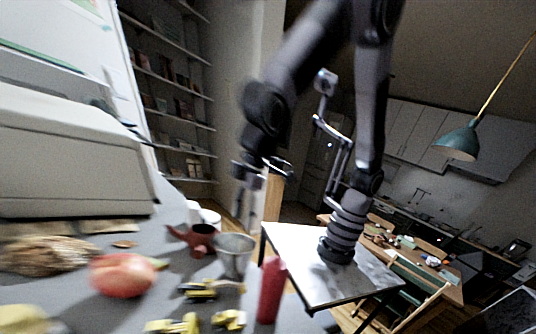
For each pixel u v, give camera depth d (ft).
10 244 1.105
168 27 4.987
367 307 6.248
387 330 5.150
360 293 2.065
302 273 2.003
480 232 9.291
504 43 4.104
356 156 1.737
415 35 4.875
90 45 2.725
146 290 1.074
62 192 1.288
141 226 1.632
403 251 5.505
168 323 0.956
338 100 11.229
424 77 6.499
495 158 7.389
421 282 4.066
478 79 5.523
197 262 1.504
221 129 6.689
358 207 2.052
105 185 1.419
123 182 1.482
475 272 7.778
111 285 0.925
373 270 2.656
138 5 4.748
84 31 2.631
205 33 5.506
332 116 9.958
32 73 1.789
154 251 1.444
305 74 0.846
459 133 3.633
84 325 0.901
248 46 4.680
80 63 2.753
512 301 5.103
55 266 1.039
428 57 5.469
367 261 2.843
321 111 2.598
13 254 0.963
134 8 4.733
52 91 1.915
